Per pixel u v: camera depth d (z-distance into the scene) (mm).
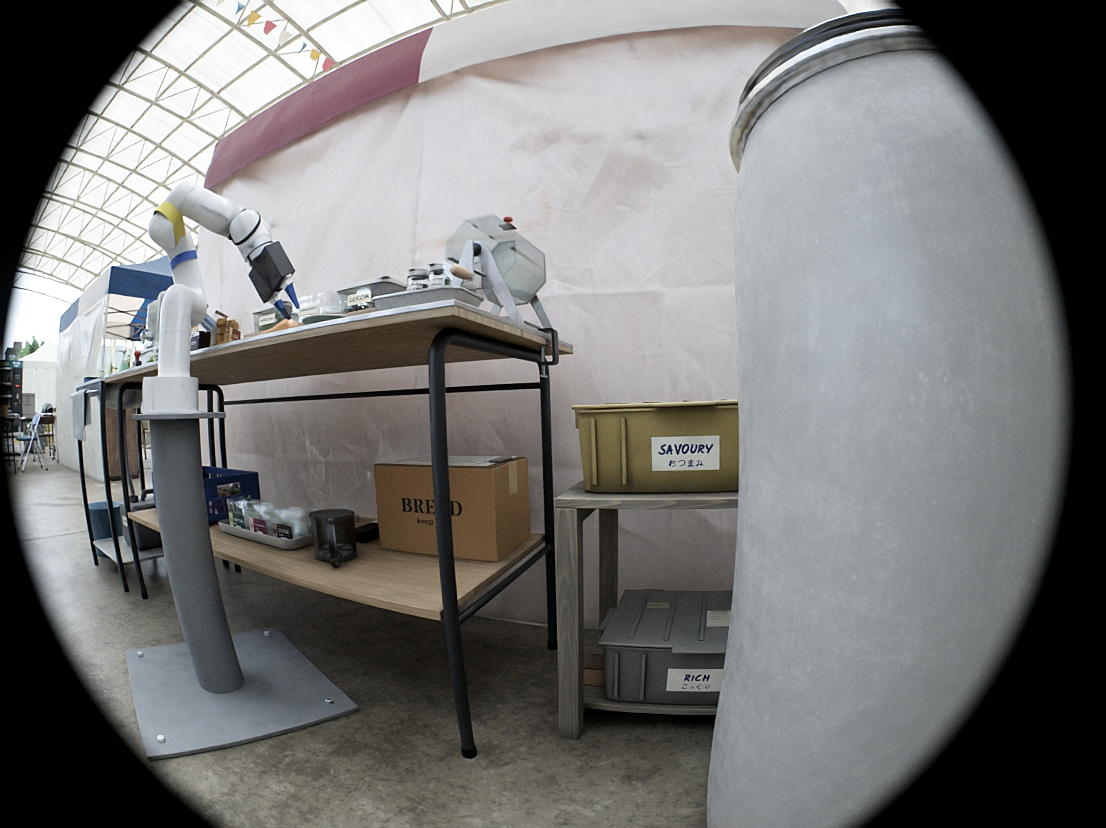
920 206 199
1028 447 153
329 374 1621
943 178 183
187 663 844
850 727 220
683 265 1229
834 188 253
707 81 1168
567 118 1302
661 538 1250
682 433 756
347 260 1574
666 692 763
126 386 1202
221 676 773
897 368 223
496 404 1411
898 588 213
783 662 294
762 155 333
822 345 276
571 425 1324
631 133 1254
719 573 1188
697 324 1216
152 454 763
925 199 195
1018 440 158
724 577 1184
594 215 1323
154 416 707
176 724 586
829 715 238
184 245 885
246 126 1882
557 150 1338
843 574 253
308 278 1668
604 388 1300
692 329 1221
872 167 224
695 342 1218
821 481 278
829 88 250
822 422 278
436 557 1021
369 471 1558
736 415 726
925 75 180
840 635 246
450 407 1457
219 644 791
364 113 1578
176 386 781
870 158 224
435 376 715
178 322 798
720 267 1193
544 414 1187
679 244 1232
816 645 265
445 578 713
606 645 795
